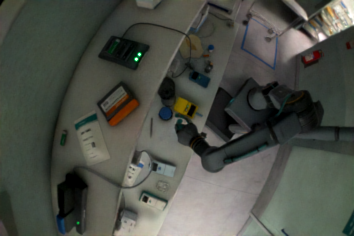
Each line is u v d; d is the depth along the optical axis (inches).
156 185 29.18
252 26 67.85
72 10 5.91
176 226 65.88
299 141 57.76
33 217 6.22
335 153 30.59
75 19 7.07
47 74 7.40
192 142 17.83
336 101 35.32
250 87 29.98
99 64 11.49
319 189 32.73
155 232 29.38
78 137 11.41
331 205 23.03
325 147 38.52
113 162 11.93
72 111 11.30
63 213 8.75
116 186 11.69
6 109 3.43
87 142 11.07
